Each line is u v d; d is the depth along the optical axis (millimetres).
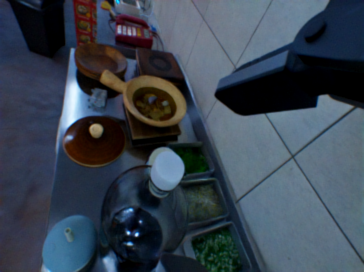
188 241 453
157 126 599
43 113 1526
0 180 1161
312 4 366
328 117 339
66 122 567
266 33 463
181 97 692
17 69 1686
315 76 55
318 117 354
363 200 297
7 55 1736
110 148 549
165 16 1150
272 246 448
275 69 58
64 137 527
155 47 1083
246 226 505
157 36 1176
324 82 56
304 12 379
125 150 586
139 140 629
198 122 726
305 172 377
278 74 58
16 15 1628
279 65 57
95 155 521
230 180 591
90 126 562
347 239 318
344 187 319
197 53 783
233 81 75
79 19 1925
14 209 1103
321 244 352
